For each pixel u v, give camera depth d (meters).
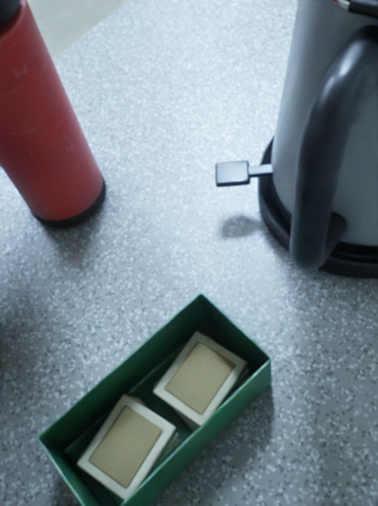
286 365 0.399
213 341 0.399
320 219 0.304
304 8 0.309
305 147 0.267
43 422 0.403
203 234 0.469
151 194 0.500
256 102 0.542
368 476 0.355
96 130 0.553
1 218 0.510
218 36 0.602
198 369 0.388
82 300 0.452
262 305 0.427
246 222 0.469
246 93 0.550
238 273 0.444
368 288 0.422
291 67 0.347
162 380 0.388
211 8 0.628
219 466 0.370
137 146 0.534
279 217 0.446
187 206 0.487
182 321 0.391
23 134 0.389
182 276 0.450
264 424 0.380
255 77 0.560
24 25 0.342
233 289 0.437
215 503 0.358
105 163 0.528
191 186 0.498
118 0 2.205
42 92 0.376
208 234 0.468
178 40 0.608
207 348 0.395
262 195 0.454
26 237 0.494
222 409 0.343
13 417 0.408
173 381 0.386
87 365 0.421
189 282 0.446
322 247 0.334
